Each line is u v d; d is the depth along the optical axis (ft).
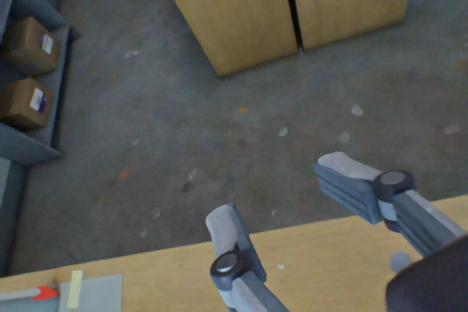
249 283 0.265
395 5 4.635
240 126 5.114
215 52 5.084
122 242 4.959
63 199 5.677
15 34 6.209
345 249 1.225
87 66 6.944
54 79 6.477
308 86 5.011
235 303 0.273
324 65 5.070
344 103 4.706
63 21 7.045
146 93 6.059
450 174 3.897
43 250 5.374
